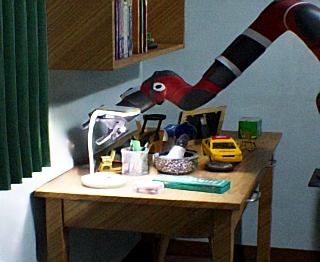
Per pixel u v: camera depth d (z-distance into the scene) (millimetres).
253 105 3339
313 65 3229
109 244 3140
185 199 2197
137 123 3123
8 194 2183
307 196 3377
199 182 2286
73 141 2657
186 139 2556
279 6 2227
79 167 2613
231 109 3370
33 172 2125
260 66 3289
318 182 2528
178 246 3589
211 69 2309
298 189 3380
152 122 3482
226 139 2703
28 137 2035
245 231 3495
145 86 2402
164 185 2321
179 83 2365
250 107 3345
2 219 2157
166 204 2212
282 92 3292
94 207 2312
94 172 2452
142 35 2651
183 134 2572
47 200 2339
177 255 3603
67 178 2459
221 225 2210
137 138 2943
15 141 1969
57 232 2358
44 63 2108
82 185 2367
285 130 3330
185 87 2344
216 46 3317
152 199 2220
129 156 2463
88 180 2341
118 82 3107
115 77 3064
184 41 3137
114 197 2250
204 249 3558
